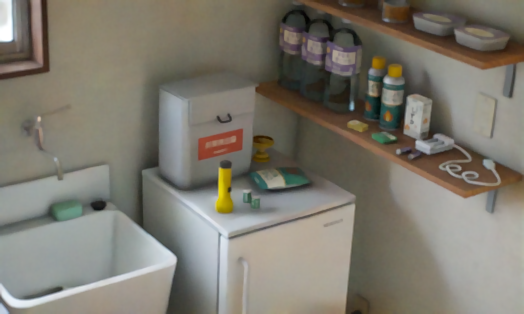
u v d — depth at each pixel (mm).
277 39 3264
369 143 2771
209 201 2867
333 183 3030
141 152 3096
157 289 2721
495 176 2587
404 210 3063
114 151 3033
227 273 2741
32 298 2858
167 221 2983
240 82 2961
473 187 2513
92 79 2893
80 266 2990
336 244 2968
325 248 2944
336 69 2948
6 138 2789
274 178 2948
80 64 2850
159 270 2690
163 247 2794
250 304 2837
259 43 3225
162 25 2973
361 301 3337
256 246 2766
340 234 2962
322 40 2999
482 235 2794
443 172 2597
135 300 2689
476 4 2633
